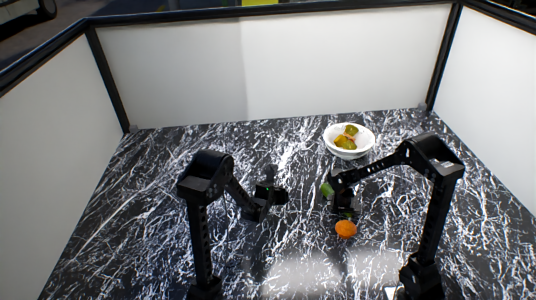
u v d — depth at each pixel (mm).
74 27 1393
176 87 1777
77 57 1451
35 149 1133
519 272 1087
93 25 1509
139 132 1894
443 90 1816
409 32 1687
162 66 1698
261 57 1711
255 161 1628
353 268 1127
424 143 752
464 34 1597
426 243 841
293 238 1242
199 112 1884
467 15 1564
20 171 1055
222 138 1804
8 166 1008
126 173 1598
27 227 1066
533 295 1024
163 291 1089
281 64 1743
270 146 1723
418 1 1564
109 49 1622
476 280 1070
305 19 1608
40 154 1156
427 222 815
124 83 1739
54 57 1283
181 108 1859
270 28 1622
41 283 1111
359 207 1283
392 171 1521
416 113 1923
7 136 1013
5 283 965
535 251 1148
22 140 1075
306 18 1605
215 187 731
